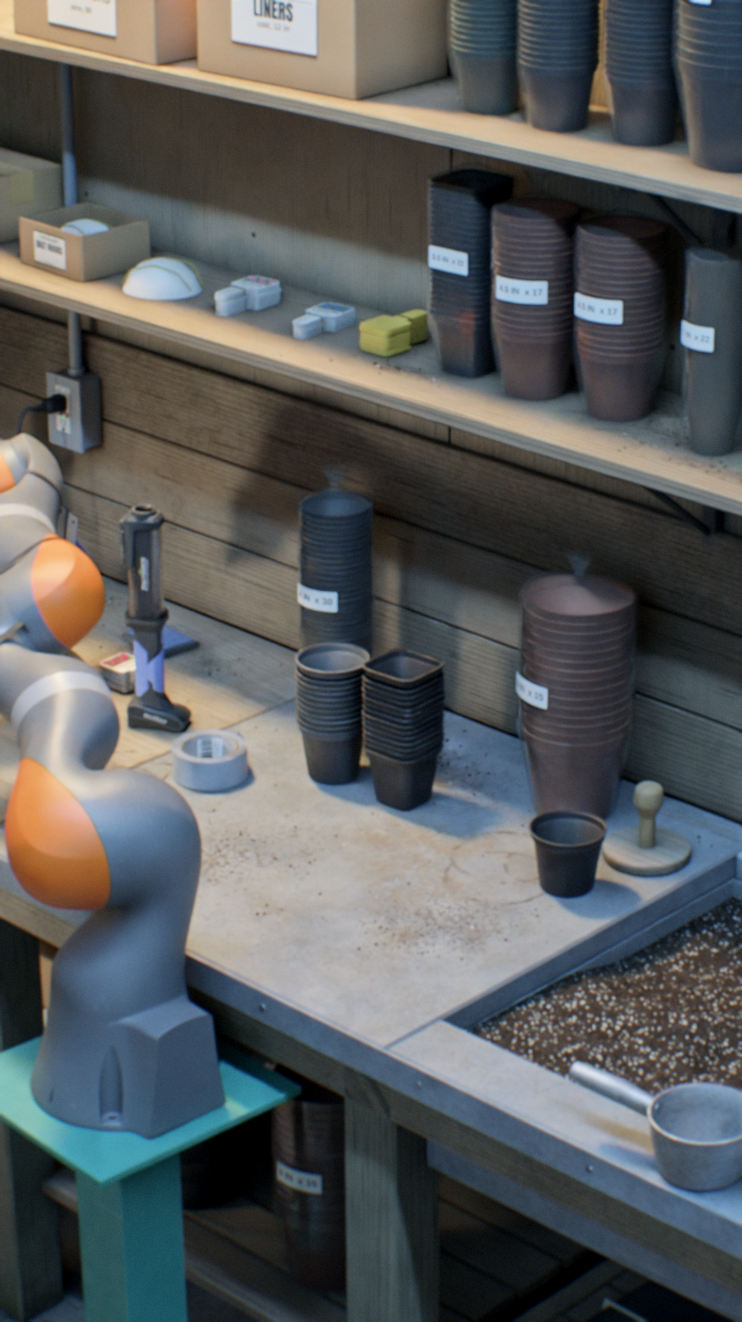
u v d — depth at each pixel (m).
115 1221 3.771
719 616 4.040
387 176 4.293
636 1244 3.454
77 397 4.810
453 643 4.420
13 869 3.584
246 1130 4.471
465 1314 4.031
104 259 4.521
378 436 4.416
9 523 4.040
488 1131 3.443
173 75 4.181
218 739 4.274
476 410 3.945
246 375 4.620
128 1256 3.783
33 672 3.774
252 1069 3.797
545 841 3.866
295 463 4.560
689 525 4.037
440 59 4.121
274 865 3.988
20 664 3.799
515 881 3.949
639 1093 3.307
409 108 3.960
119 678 4.504
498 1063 3.509
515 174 4.119
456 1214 4.261
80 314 4.810
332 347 4.202
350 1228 3.735
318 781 4.225
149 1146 3.621
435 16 4.090
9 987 4.182
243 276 4.539
